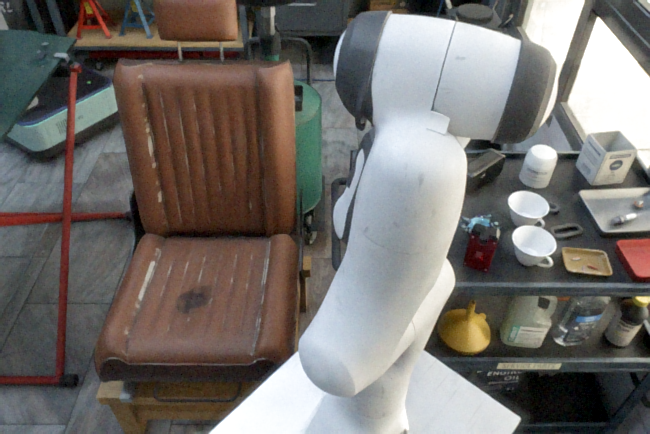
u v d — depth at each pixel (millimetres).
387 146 504
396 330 623
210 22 1482
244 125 1634
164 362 1471
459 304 1548
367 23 518
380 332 619
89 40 3409
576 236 1301
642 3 1631
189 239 1823
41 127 2708
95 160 2867
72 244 2425
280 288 1609
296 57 3717
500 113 501
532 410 1695
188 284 1657
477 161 1401
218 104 1592
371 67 511
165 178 1721
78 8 3720
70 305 2181
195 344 1480
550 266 1235
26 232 2477
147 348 1472
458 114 510
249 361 1470
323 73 3560
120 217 2519
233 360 1470
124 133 1639
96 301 2196
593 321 1376
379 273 575
